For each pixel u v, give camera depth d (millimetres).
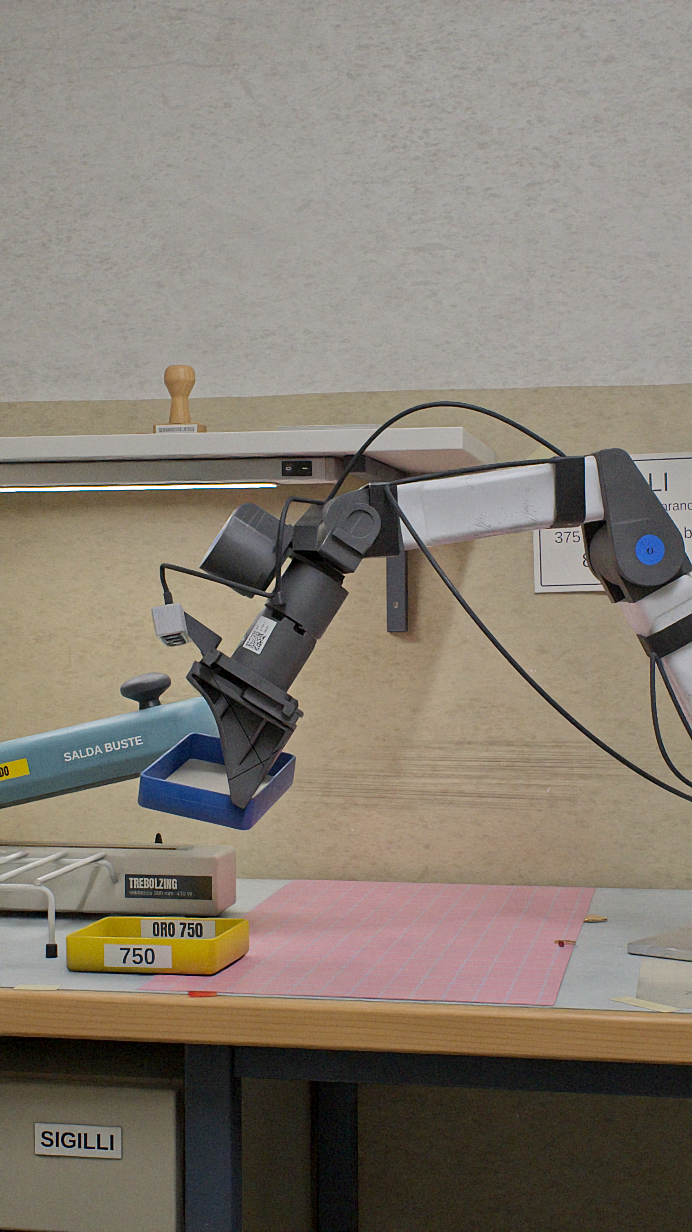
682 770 2015
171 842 2127
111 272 2135
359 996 1457
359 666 2083
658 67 2013
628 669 2025
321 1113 2029
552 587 2037
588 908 1877
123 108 2130
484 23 2049
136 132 2128
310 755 2094
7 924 1801
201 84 2112
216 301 2111
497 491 1586
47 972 1565
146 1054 1615
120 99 2131
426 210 2064
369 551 1561
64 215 2145
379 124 2073
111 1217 1521
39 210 2151
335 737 2089
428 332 2064
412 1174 2076
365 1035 1428
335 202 2083
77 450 1830
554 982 1508
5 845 1865
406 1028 1422
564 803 2039
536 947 1664
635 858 2025
